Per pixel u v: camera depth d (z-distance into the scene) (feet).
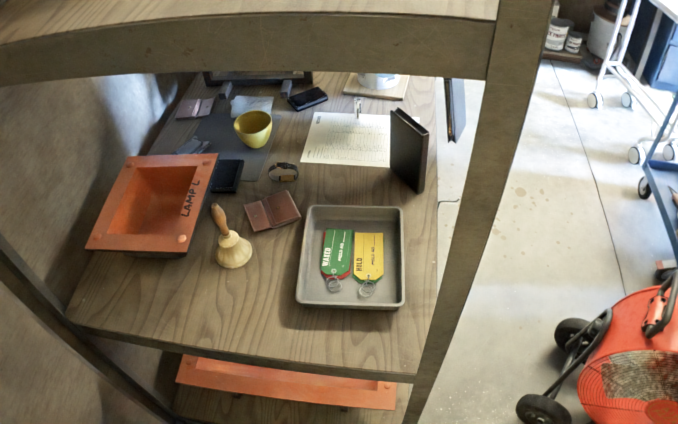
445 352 2.241
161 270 3.117
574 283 6.002
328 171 3.675
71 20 1.111
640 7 9.257
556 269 6.175
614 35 7.699
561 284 6.009
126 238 2.864
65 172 2.985
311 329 2.786
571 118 8.392
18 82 1.211
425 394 2.787
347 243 3.176
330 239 3.206
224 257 3.087
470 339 5.588
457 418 4.943
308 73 4.363
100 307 2.927
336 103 4.270
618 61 8.222
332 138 3.937
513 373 5.244
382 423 4.511
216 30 1.033
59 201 2.944
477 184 1.305
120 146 3.683
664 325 2.969
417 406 3.010
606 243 6.407
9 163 2.395
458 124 3.540
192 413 4.631
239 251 3.089
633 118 8.401
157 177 3.390
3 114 2.281
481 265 6.302
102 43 1.085
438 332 2.070
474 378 5.248
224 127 4.111
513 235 6.610
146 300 2.958
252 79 4.461
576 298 5.845
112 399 2.973
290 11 0.986
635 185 7.162
